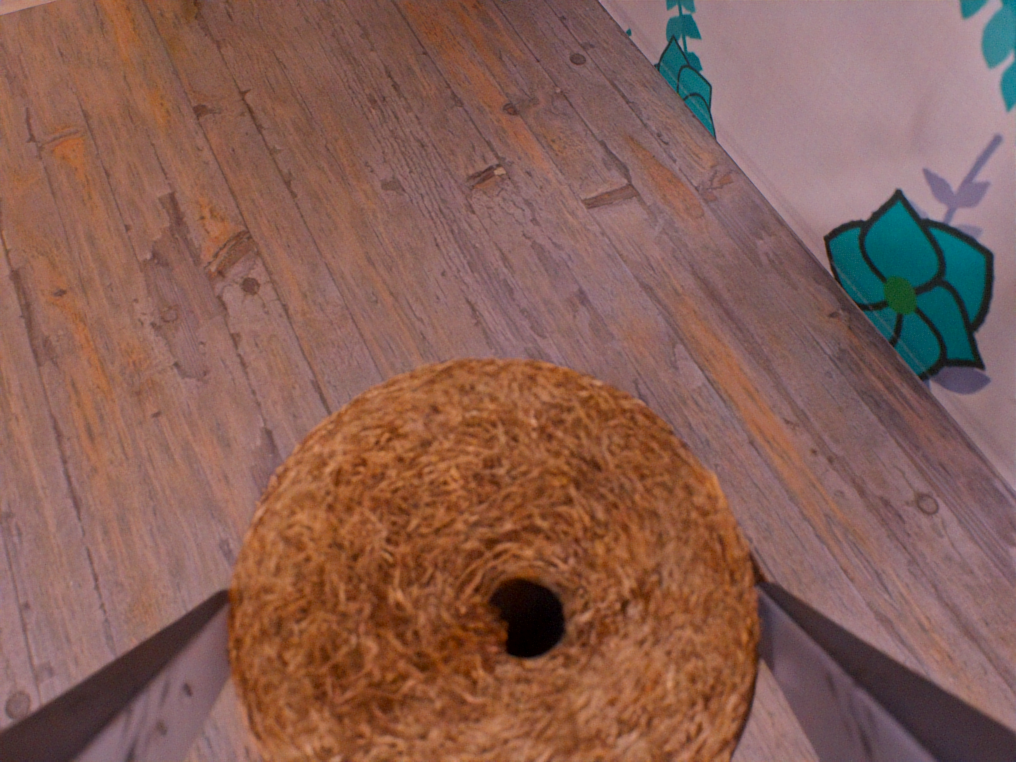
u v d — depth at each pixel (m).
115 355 0.256
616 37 0.332
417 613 0.131
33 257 0.274
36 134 0.300
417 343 0.260
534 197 0.291
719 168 0.299
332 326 0.263
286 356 0.257
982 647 0.218
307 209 0.286
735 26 0.272
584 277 0.274
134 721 0.102
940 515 0.236
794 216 0.282
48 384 0.251
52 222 0.281
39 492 0.234
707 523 0.136
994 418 0.236
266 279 0.271
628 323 0.266
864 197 0.249
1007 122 0.197
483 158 0.299
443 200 0.289
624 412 0.147
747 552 0.142
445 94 0.315
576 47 0.329
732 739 0.131
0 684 0.209
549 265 0.276
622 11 0.330
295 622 0.131
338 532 0.136
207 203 0.286
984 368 0.233
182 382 0.252
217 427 0.245
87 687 0.105
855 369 0.259
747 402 0.252
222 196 0.288
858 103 0.236
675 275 0.275
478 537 0.138
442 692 0.125
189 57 0.322
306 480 0.140
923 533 0.233
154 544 0.227
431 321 0.265
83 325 0.261
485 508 0.139
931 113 0.215
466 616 0.132
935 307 0.240
